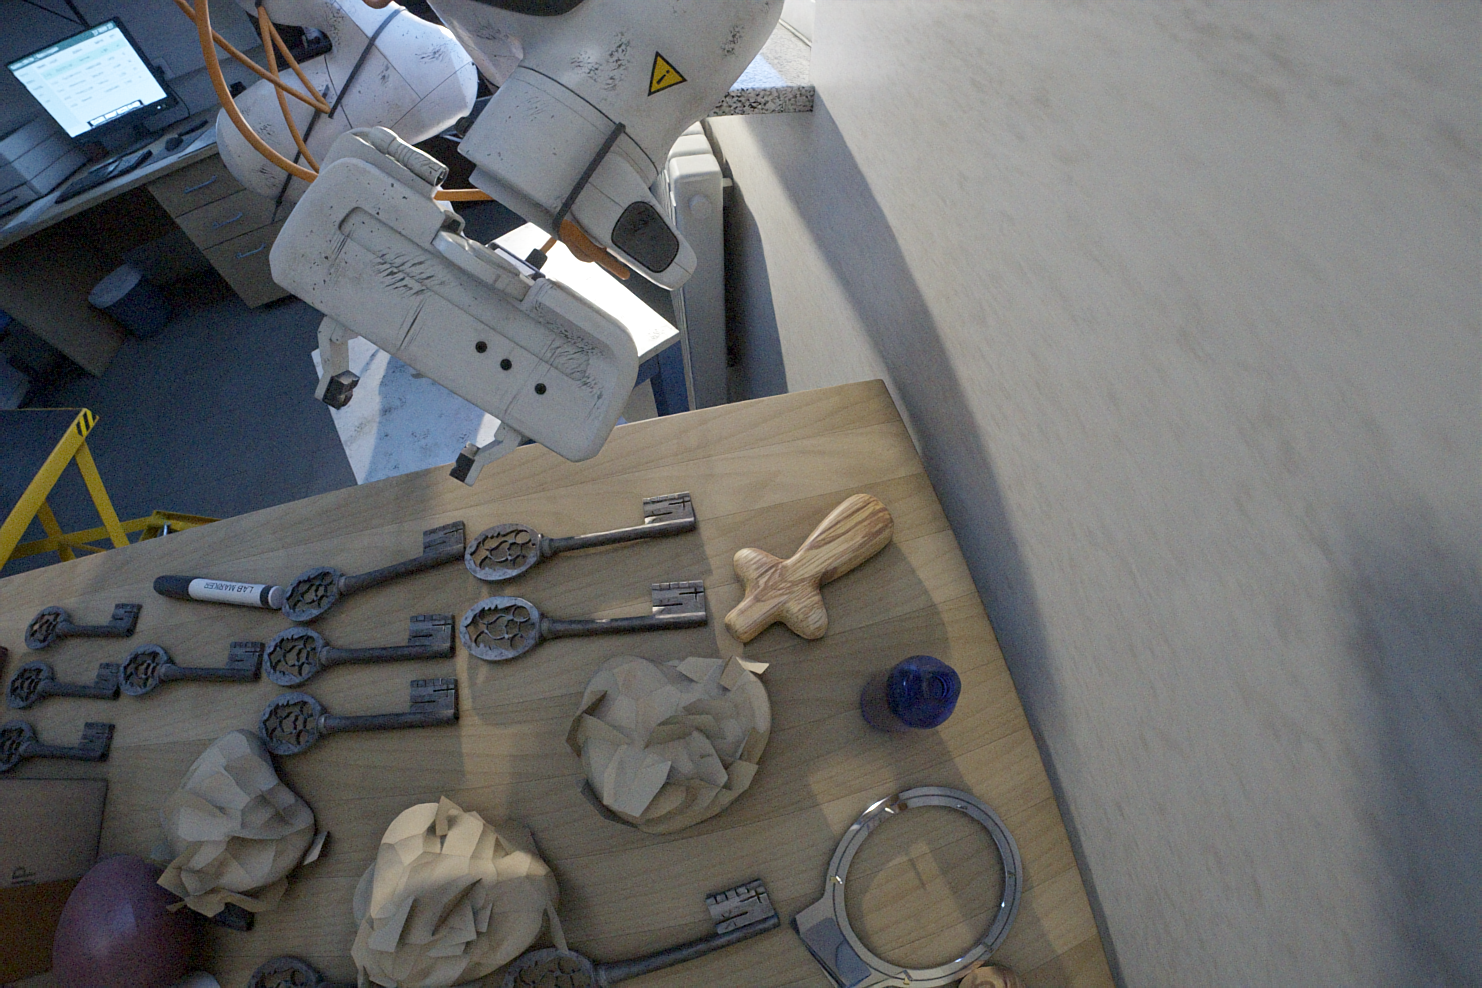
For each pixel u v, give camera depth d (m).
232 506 1.169
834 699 0.249
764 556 0.268
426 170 0.187
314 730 0.205
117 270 1.385
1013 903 0.192
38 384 1.247
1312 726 0.104
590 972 0.167
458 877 0.157
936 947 0.186
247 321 1.590
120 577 0.237
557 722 0.234
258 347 1.511
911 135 0.262
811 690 0.251
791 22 0.475
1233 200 0.106
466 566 0.263
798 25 0.460
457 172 1.759
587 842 0.206
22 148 0.858
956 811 0.221
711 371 1.025
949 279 0.271
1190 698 0.153
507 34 0.170
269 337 1.539
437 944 0.133
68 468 1.172
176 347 1.514
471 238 1.832
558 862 0.199
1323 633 0.101
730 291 1.035
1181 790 0.156
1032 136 0.176
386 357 0.602
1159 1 0.101
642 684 0.210
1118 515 0.184
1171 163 0.121
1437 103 0.052
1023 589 0.262
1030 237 0.198
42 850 0.125
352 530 0.277
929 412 0.333
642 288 1.673
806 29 0.444
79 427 0.588
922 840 0.213
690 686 0.214
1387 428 0.080
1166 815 0.164
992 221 0.220
